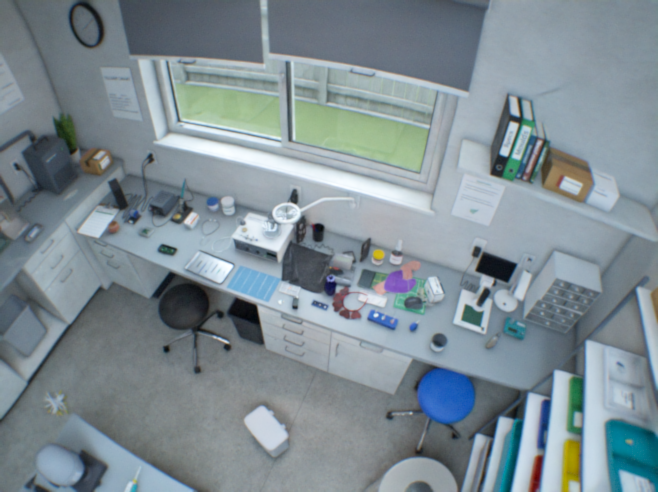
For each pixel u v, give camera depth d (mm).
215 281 2158
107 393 2420
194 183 2616
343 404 2458
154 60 2112
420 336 1955
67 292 2571
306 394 2504
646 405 998
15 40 2024
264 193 2423
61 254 2430
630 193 1421
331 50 1557
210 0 1546
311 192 2265
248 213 2539
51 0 1841
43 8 1906
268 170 2232
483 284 1897
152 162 2619
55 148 2302
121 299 2963
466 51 1332
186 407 2406
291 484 2096
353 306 2077
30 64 2179
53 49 2139
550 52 1199
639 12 988
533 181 1438
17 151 2327
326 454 2231
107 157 2630
